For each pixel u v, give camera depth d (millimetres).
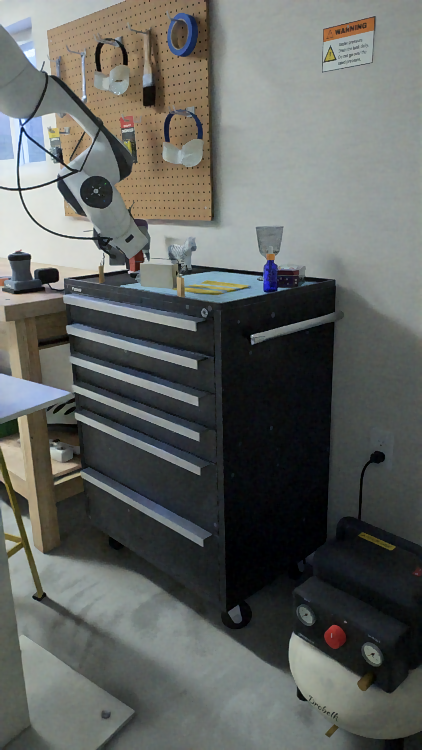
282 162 1739
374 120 1511
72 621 1793
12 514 2396
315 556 1427
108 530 1995
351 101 1544
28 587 1953
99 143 1318
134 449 1768
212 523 1577
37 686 1550
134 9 2000
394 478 1707
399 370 1617
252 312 1454
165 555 1777
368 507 1797
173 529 1654
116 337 1661
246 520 1603
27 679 1573
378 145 1518
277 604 1840
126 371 1671
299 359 1626
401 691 1286
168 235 2168
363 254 1616
